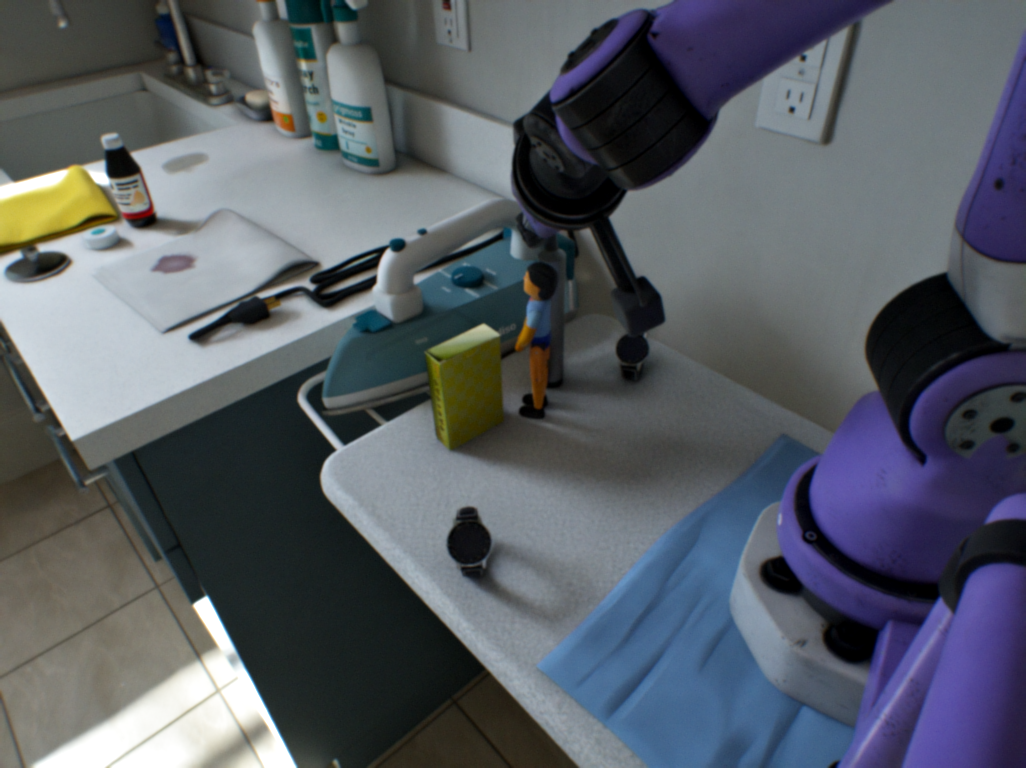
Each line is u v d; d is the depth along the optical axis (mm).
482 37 896
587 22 762
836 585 374
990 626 137
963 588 161
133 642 1490
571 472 580
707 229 763
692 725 414
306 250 880
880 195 609
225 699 1386
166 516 739
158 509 728
